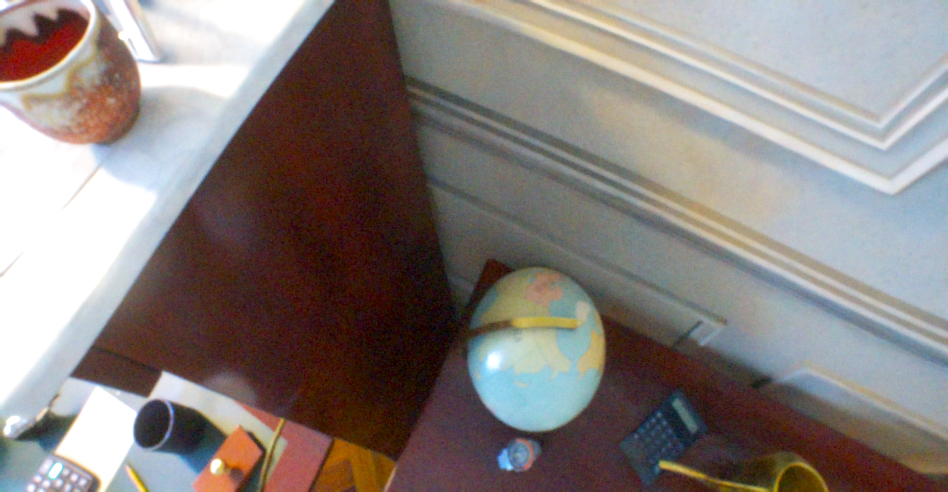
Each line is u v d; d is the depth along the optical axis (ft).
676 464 2.088
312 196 1.675
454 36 1.955
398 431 4.049
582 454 2.629
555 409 1.933
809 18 1.177
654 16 1.430
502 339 1.947
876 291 1.800
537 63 1.849
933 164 1.240
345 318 2.282
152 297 1.112
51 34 0.976
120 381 1.089
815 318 2.170
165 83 1.120
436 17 1.915
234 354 1.517
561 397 1.913
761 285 2.139
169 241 1.112
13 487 2.556
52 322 0.865
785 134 1.452
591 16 1.515
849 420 2.788
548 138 2.152
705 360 3.163
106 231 0.948
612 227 2.485
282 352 1.815
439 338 4.343
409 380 3.828
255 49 1.151
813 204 1.654
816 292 1.877
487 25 1.818
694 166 1.843
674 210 2.019
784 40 1.260
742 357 2.861
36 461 2.609
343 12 1.474
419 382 4.179
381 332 2.832
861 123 1.298
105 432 2.667
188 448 2.557
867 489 2.463
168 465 2.587
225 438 2.652
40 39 0.967
